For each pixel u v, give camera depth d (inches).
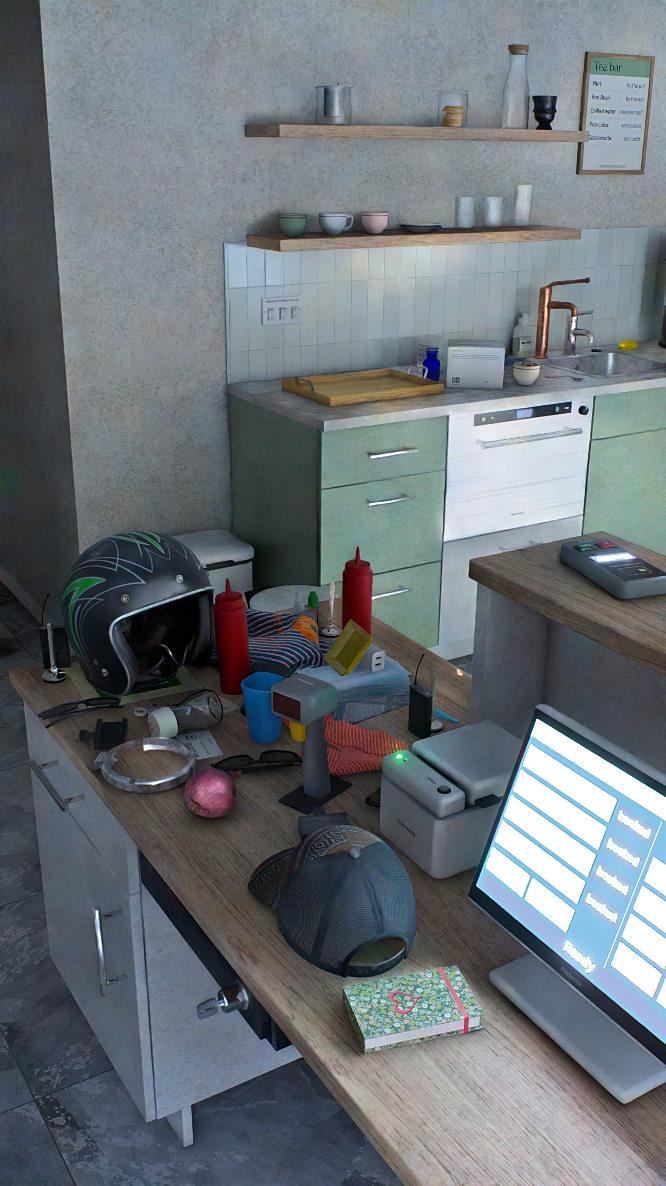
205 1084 77.22
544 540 151.33
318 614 91.48
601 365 168.93
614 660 63.10
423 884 58.25
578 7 154.96
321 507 130.86
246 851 60.81
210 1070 77.04
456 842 57.87
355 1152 77.93
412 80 145.41
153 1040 73.48
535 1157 42.47
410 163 149.16
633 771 46.25
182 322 139.70
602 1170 41.92
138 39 126.09
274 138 138.23
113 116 127.40
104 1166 76.58
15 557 169.56
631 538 160.12
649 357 166.81
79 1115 80.62
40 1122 79.98
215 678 80.30
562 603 58.28
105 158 128.45
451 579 144.89
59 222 128.08
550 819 49.40
